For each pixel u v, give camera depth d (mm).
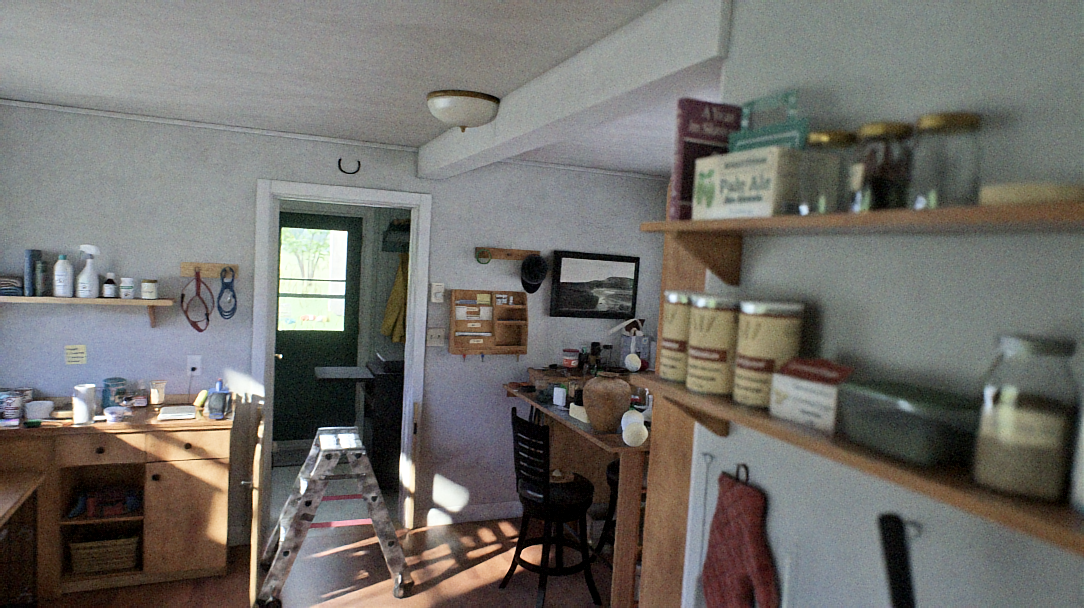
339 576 3621
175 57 2375
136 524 3656
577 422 3541
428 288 4235
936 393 885
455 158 3321
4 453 3114
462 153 3206
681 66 1535
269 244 3862
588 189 4600
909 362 1011
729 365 1210
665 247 1888
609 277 4662
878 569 1051
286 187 3856
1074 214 639
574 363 4483
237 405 3869
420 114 3121
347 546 3988
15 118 3365
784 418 1049
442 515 4383
